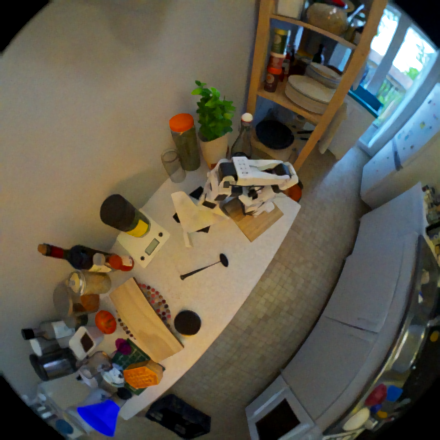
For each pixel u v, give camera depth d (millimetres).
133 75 239
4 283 112
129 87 254
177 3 141
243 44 406
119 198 364
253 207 441
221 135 414
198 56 329
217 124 388
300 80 565
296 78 562
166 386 337
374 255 817
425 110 385
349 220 1354
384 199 1159
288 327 1040
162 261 501
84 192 314
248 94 665
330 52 577
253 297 1135
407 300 357
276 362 927
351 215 1373
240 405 754
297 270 1203
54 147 185
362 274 843
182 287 474
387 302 488
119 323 417
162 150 496
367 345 424
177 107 423
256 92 630
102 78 187
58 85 118
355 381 303
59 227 278
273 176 312
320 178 1514
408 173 759
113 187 399
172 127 408
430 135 386
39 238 224
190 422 634
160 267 494
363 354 402
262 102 946
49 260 269
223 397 797
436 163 437
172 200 576
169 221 549
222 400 782
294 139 1013
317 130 600
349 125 1180
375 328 456
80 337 343
